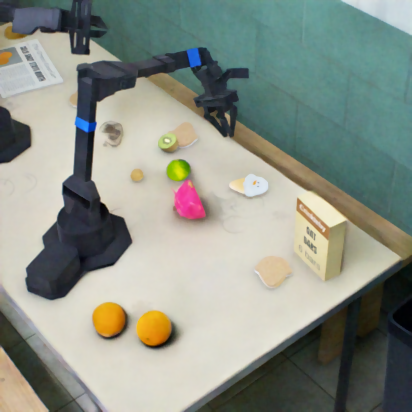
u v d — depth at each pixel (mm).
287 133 2782
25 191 2159
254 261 1947
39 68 2587
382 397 2534
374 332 2723
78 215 1936
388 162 2444
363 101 2412
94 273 1933
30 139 2322
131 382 1701
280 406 2521
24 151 2285
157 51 3223
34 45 2691
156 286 1897
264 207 2086
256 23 2648
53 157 2262
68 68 2593
